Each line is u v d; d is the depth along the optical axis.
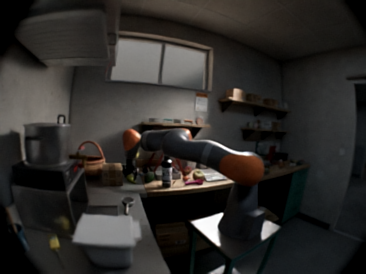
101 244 0.318
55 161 0.474
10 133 0.388
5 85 0.309
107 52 0.639
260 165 0.707
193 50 1.921
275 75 2.410
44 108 0.756
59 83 0.963
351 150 1.345
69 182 0.493
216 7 1.328
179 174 1.353
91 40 0.494
